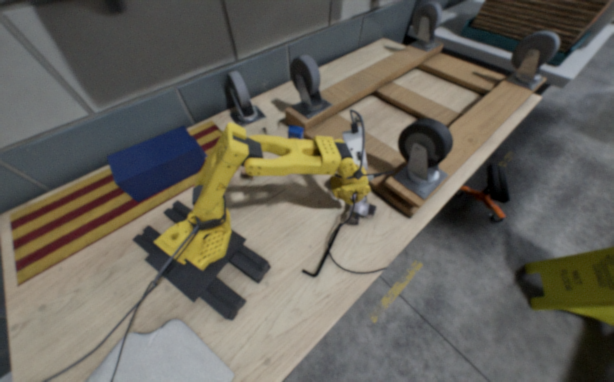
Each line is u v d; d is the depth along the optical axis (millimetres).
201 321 384
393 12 994
